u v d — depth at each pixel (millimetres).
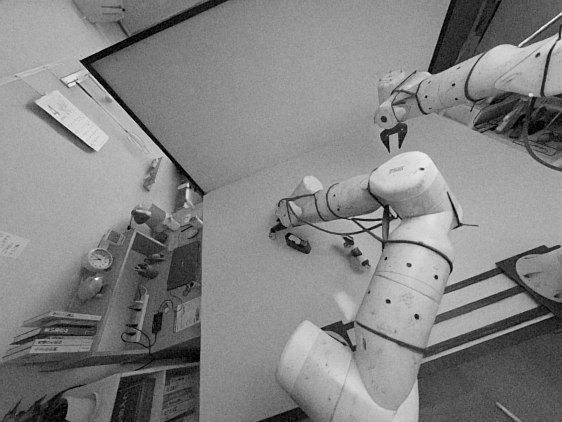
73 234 1028
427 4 890
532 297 571
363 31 902
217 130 1067
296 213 593
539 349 1067
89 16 1815
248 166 1312
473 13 1732
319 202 510
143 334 1049
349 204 432
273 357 662
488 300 583
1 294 716
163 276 1261
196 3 2531
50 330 676
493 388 1029
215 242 1067
